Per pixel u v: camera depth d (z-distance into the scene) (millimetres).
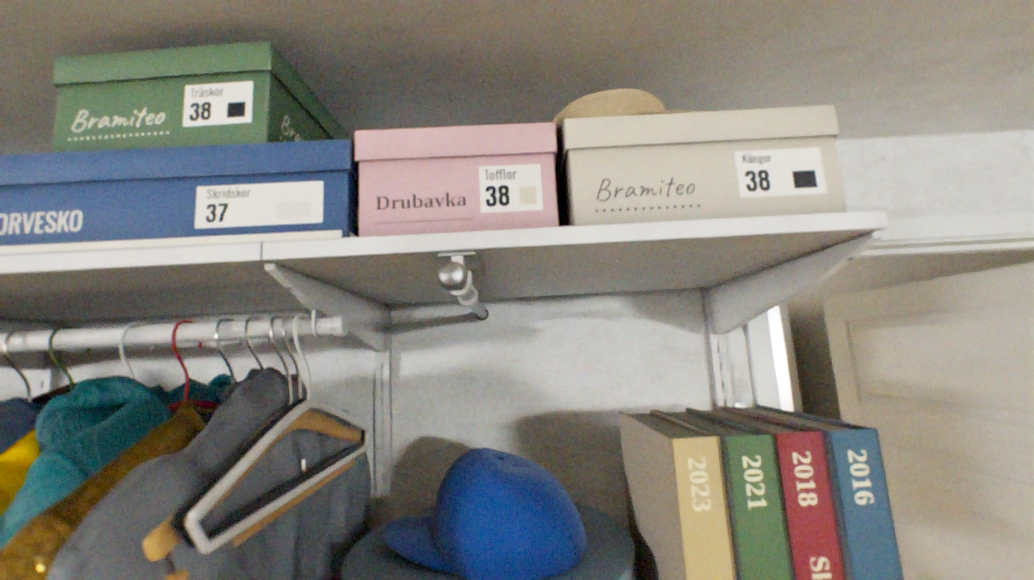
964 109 791
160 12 485
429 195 465
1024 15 561
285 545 494
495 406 811
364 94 653
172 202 461
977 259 1417
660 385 816
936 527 1435
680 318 835
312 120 581
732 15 534
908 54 627
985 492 1284
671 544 458
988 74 687
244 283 547
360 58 575
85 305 652
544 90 666
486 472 524
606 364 822
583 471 793
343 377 820
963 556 1355
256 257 431
